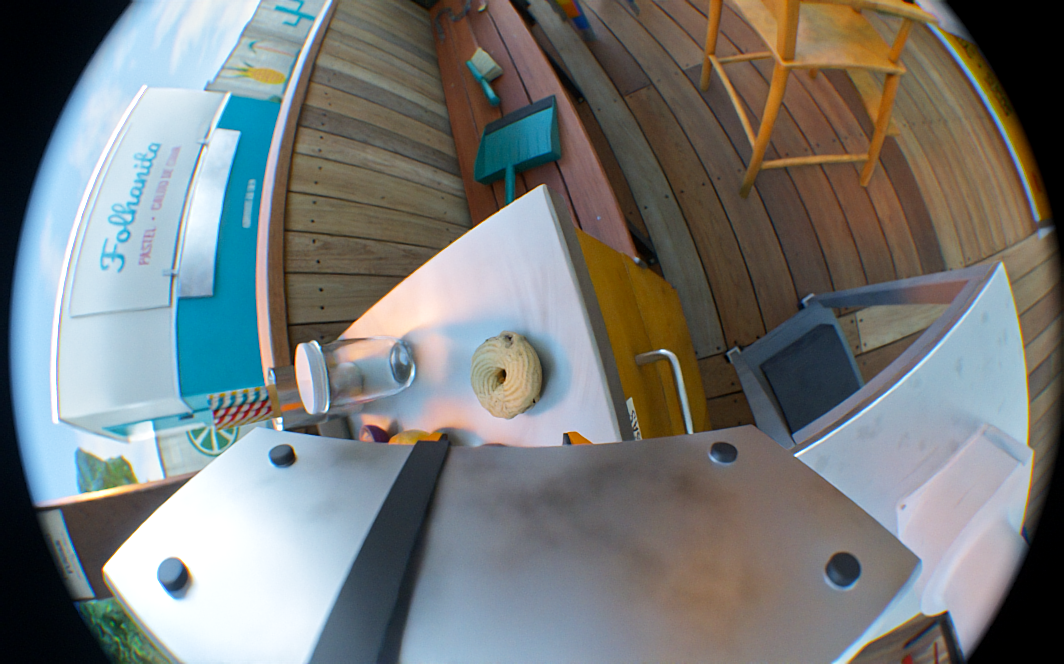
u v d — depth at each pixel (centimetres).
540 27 109.4
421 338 27.7
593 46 96.2
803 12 18.6
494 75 72.1
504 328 22.2
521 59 67.8
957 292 9.3
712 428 92.6
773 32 25.0
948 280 10.5
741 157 76.6
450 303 25.1
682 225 92.0
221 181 137.8
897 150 38.7
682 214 92.8
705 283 90.4
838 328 52.6
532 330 20.9
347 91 54.4
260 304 40.9
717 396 92.6
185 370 108.0
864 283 58.8
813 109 56.1
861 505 13.0
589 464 5.4
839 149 54.7
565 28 101.0
